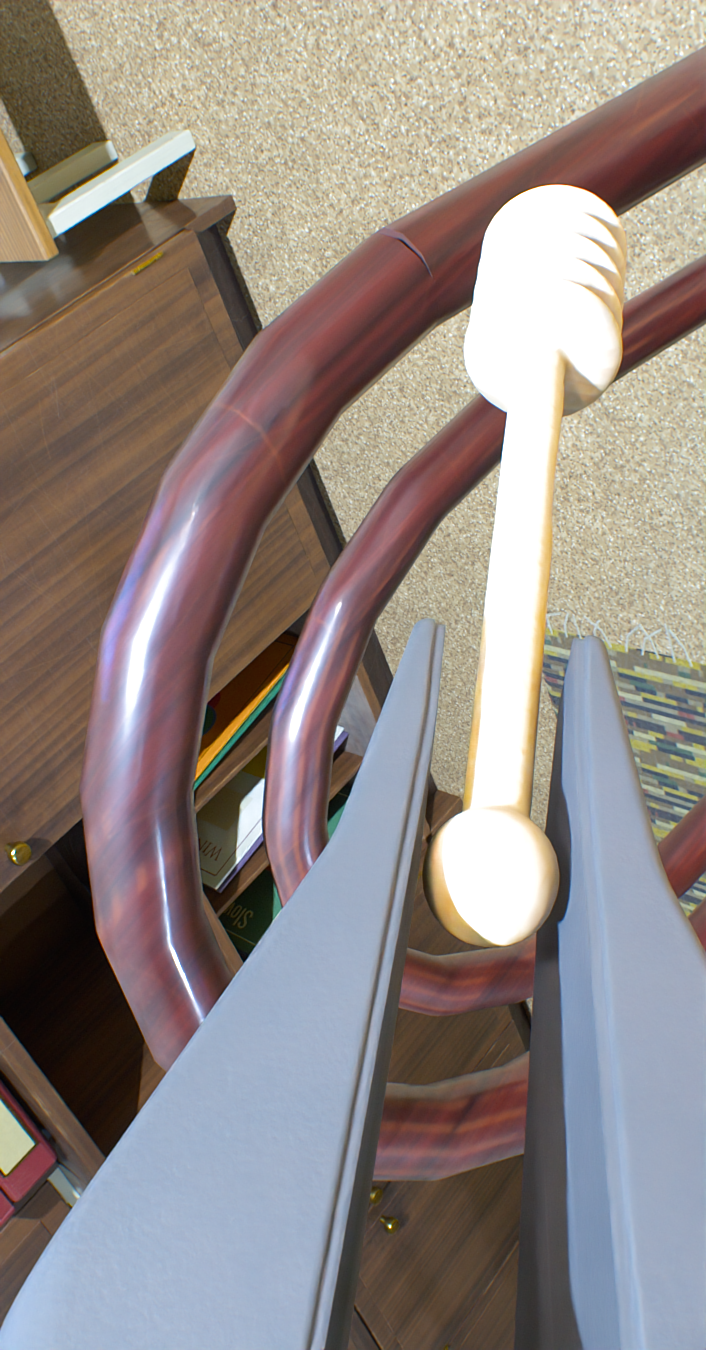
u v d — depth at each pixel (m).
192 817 0.380
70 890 2.105
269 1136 0.094
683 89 0.418
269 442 0.359
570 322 0.164
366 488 1.720
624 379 1.317
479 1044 2.209
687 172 0.431
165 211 1.575
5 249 1.445
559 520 1.512
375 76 1.287
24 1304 0.087
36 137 1.716
